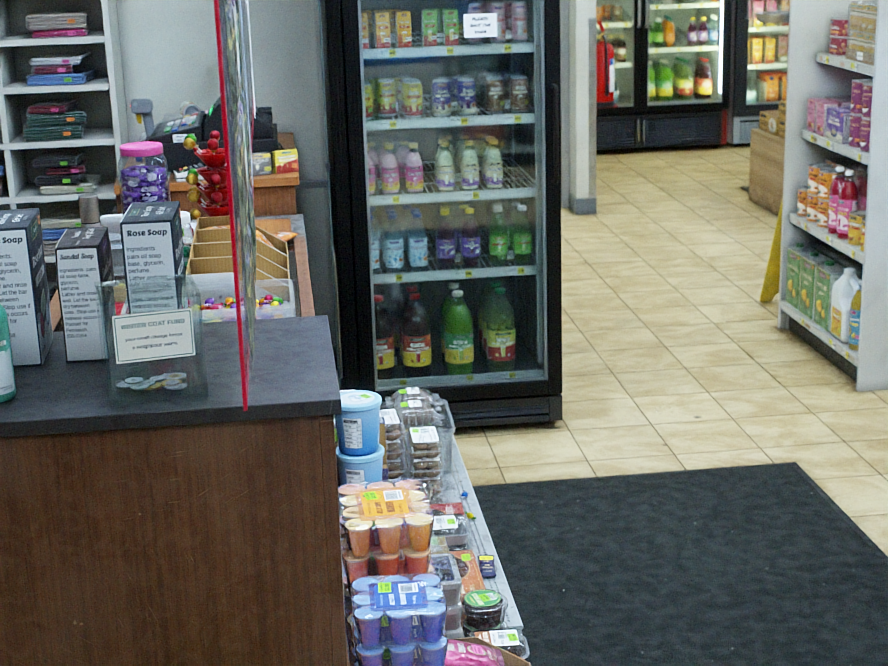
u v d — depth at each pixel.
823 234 5.803
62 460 1.739
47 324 1.987
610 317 6.577
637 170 10.185
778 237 6.575
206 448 1.757
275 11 5.508
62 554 1.773
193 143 3.352
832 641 3.640
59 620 1.797
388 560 2.228
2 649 1.798
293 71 5.580
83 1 5.405
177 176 4.636
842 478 4.673
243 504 1.784
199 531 1.787
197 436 1.752
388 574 2.237
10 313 1.893
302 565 1.816
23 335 1.904
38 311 1.913
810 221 5.984
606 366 5.881
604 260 7.635
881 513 4.399
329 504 1.798
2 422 1.707
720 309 6.652
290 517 1.796
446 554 2.873
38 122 5.218
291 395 1.769
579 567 4.089
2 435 1.711
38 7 5.391
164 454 1.753
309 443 1.772
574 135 8.702
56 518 1.759
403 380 5.137
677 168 10.214
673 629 3.724
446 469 4.008
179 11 5.465
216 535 1.791
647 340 6.214
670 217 8.630
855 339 5.540
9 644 1.798
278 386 1.805
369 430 3.245
